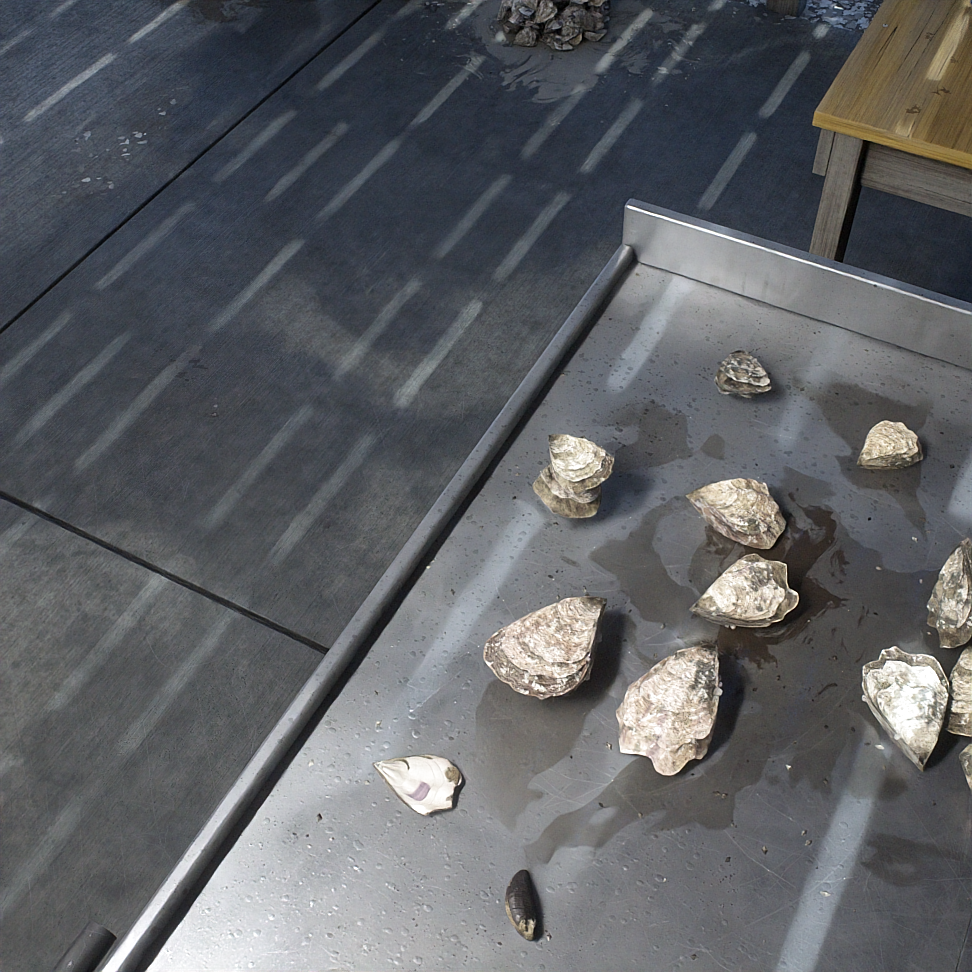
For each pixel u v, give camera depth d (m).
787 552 0.885
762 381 0.971
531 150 2.734
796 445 0.954
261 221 2.587
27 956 1.585
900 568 0.875
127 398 2.252
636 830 0.750
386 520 2.053
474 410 2.215
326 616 1.929
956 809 0.754
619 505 0.918
